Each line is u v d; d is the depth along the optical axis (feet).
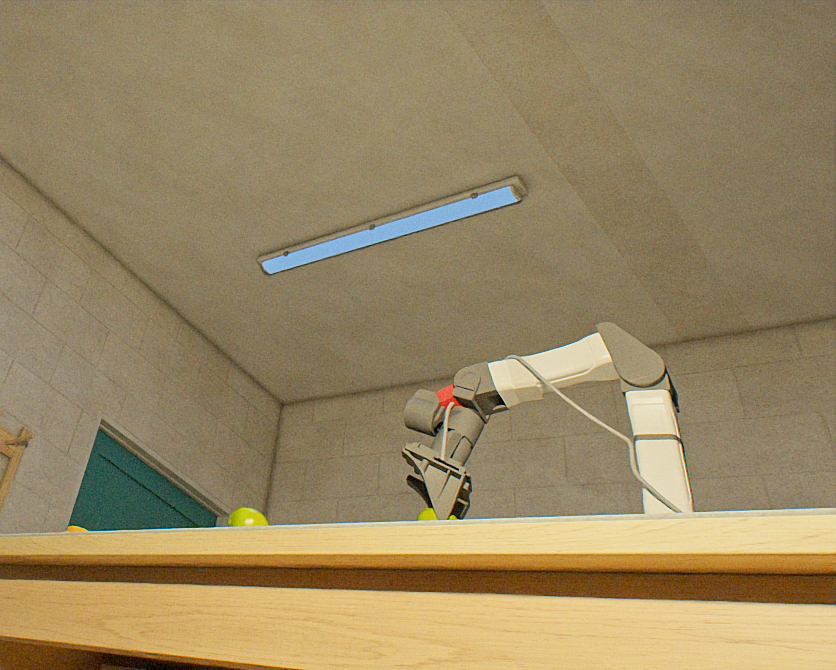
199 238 12.657
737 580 2.284
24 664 5.241
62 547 4.254
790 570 2.199
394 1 8.655
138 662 5.535
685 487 3.528
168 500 13.079
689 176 9.119
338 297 12.672
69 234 13.181
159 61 10.270
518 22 8.399
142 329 13.628
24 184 12.858
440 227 10.889
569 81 8.714
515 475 11.516
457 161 9.978
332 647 2.994
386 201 10.844
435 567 2.897
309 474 14.091
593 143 9.191
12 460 10.895
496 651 2.600
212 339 14.693
